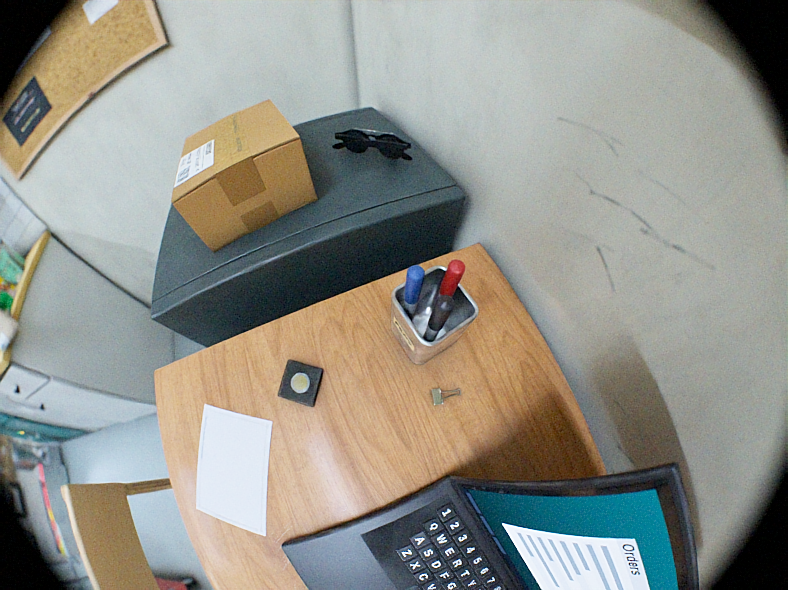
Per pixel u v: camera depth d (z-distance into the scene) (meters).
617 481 0.067
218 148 0.252
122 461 0.682
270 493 0.217
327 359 0.297
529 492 0.122
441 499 0.207
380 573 0.163
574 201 0.202
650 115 0.086
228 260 0.296
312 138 0.440
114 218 0.507
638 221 0.140
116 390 0.539
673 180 0.093
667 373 0.135
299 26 0.379
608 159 0.144
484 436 0.251
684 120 0.061
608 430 0.221
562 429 0.245
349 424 0.261
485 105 0.250
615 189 0.150
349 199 0.342
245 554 0.170
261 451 0.240
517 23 0.134
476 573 0.157
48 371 0.252
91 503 0.103
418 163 0.385
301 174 0.291
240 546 0.175
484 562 0.163
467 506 0.198
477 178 0.342
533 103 0.186
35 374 0.200
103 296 0.596
